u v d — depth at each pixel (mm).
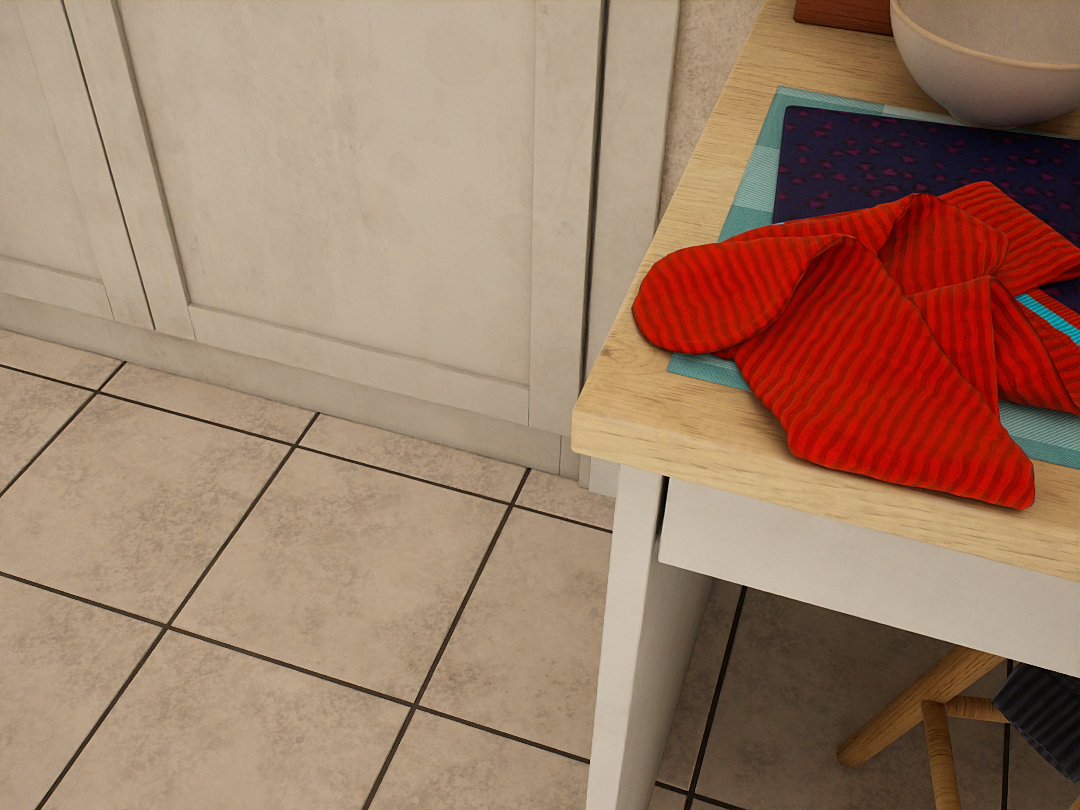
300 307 1367
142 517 1367
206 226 1328
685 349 459
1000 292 445
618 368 460
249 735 1159
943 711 984
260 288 1368
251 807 1103
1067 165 577
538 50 1027
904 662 1244
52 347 1590
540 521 1379
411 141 1150
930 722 977
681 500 500
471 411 1378
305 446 1463
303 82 1146
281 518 1372
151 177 1293
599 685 619
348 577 1309
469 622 1268
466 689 1205
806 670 1233
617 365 461
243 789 1116
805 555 497
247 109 1192
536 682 1213
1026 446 432
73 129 1283
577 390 1296
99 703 1181
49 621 1254
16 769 1125
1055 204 550
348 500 1396
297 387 1488
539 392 1318
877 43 683
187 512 1375
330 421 1496
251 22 1118
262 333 1409
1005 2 634
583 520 1382
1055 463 426
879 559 484
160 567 1313
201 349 1501
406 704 1192
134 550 1330
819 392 434
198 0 1122
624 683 610
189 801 1105
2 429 1470
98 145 1287
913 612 499
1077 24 616
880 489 417
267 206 1275
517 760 1146
